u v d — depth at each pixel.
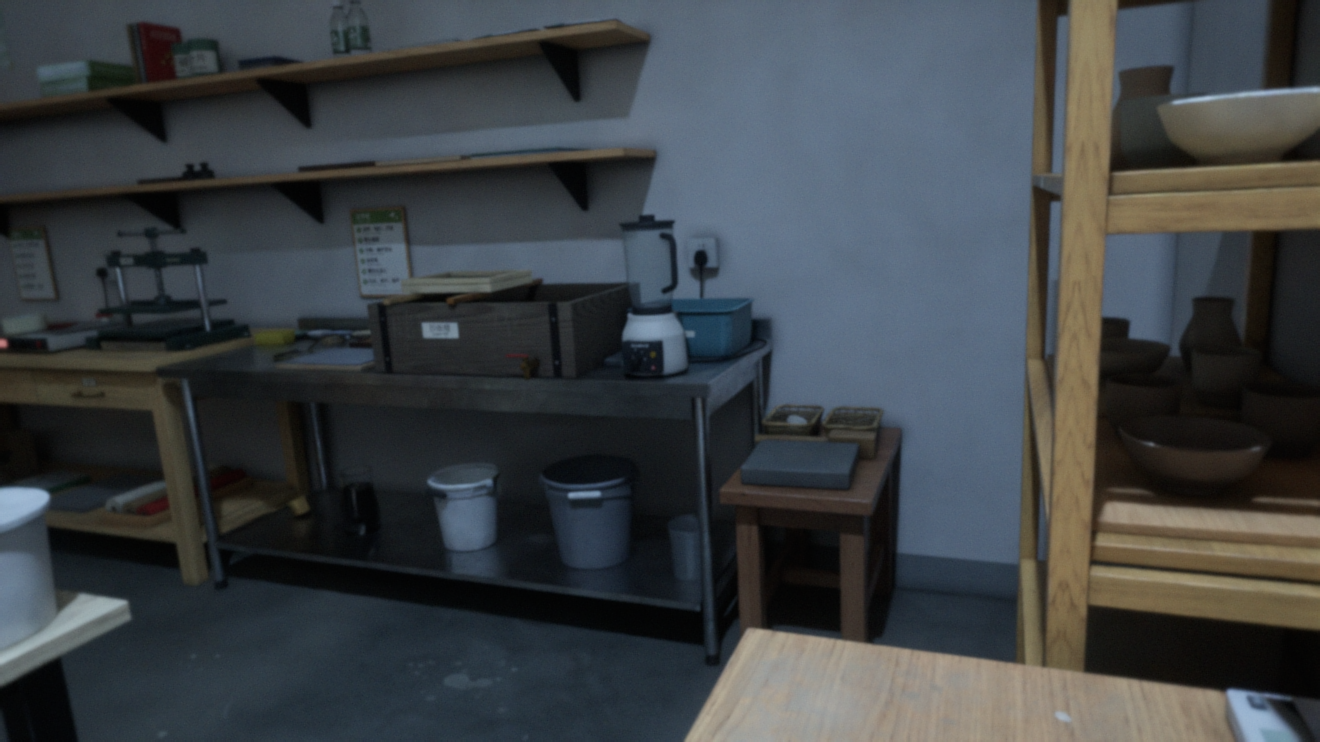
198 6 3.105
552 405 2.255
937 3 2.247
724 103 2.500
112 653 2.476
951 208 2.339
